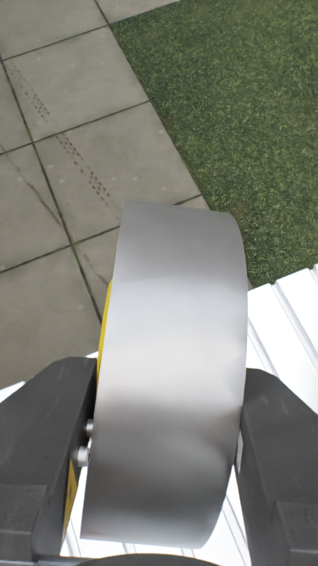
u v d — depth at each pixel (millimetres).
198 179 1564
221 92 1719
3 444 125
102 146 1648
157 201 1537
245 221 1486
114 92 1751
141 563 76
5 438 127
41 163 1633
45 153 1651
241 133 1634
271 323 546
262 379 165
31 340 1364
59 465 118
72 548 473
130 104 1722
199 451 149
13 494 100
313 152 1581
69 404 144
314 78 1719
